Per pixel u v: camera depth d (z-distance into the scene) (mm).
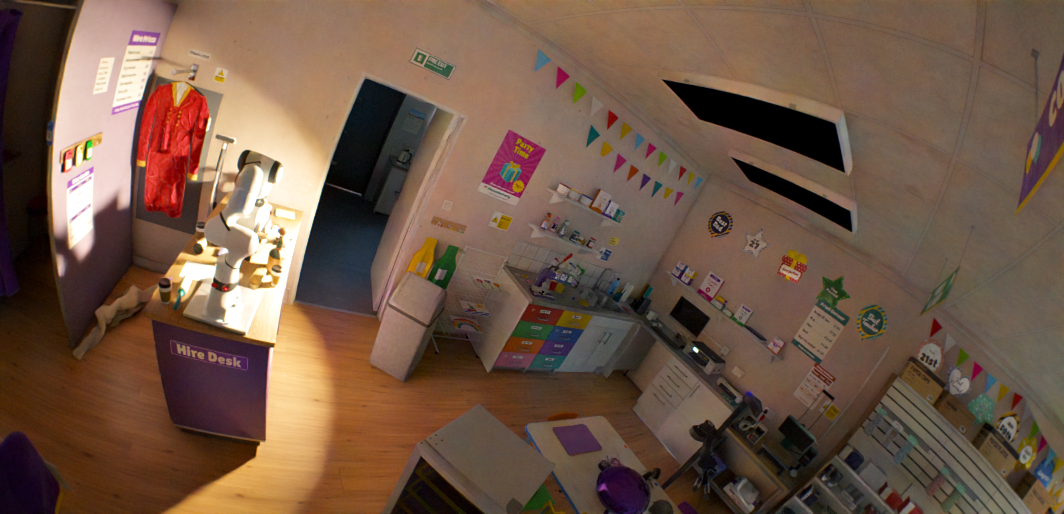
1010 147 318
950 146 624
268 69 1741
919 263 1617
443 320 3495
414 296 2468
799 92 1237
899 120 805
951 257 1130
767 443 2569
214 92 1594
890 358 2116
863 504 1799
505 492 1201
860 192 1621
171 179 1608
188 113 1469
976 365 1260
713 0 1025
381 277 3260
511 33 2399
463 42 2289
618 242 4094
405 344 2498
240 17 1442
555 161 3175
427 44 2185
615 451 2113
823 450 2400
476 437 1417
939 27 331
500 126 2774
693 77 1799
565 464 1821
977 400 1164
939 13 297
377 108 5381
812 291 2978
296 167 2178
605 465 1899
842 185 1756
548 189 3253
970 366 1339
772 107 1443
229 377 1172
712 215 4173
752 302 3524
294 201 2285
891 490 1511
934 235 1170
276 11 1559
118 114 1008
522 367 3590
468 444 1358
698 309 3909
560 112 2943
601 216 3462
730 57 1377
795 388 2870
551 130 2996
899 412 1865
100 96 760
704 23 1229
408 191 3237
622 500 1510
